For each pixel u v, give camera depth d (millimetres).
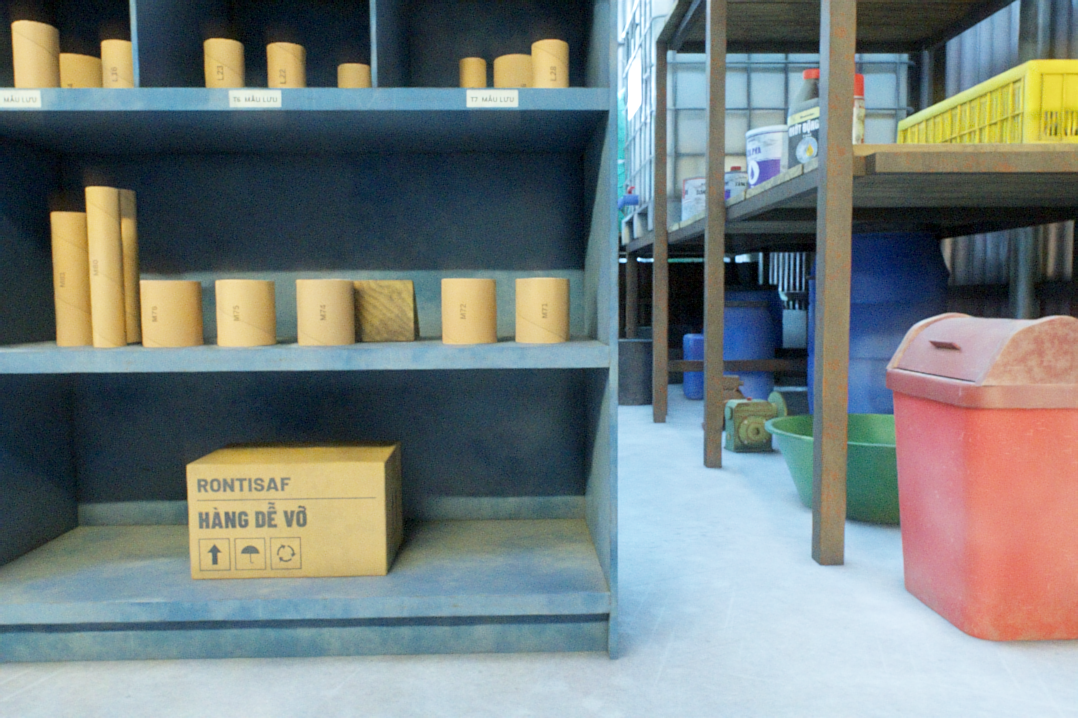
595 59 1331
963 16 3142
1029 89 1736
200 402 1574
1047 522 1237
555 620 1232
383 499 1272
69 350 1170
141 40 1145
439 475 1598
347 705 1077
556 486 1607
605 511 1248
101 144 1442
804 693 1100
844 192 1571
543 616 1231
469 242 1566
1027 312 3004
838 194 1571
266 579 1271
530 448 1599
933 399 1335
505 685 1130
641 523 1946
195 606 1184
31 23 1154
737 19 3156
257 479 1263
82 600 1187
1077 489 1232
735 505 2110
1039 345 1200
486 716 1046
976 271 3484
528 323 1281
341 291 1258
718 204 2516
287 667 1191
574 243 1572
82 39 1518
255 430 1581
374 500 1272
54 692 1119
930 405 1346
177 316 1244
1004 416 1214
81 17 1515
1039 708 1055
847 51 1551
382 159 1550
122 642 1215
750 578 1556
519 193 1562
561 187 1563
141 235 1548
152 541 1480
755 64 3658
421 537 1492
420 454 1594
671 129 3669
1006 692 1099
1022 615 1256
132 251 1392
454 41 1537
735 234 3482
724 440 3088
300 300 1259
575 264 1575
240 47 1255
